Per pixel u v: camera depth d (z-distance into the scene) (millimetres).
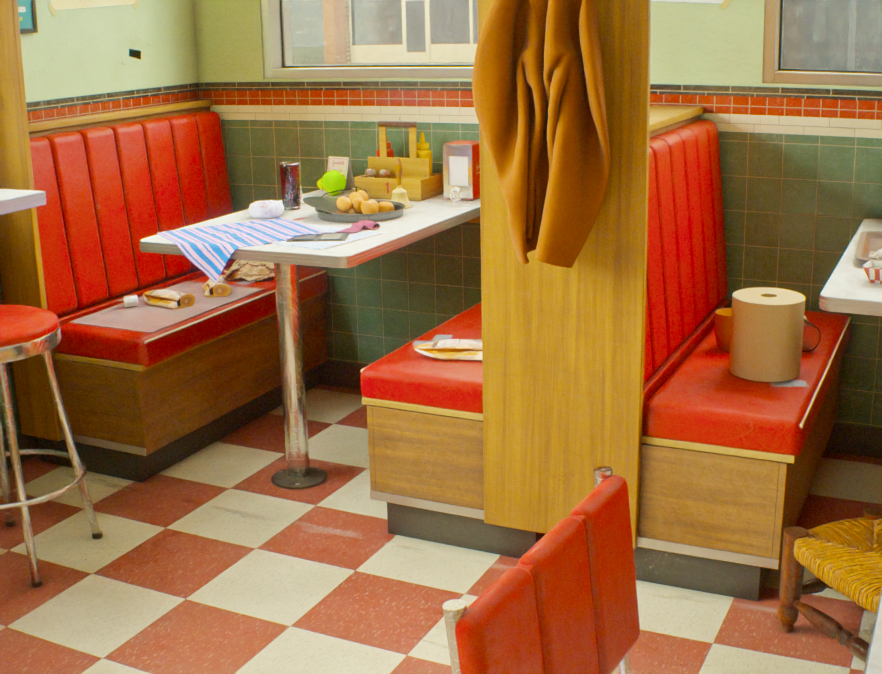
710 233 3296
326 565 2869
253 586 2763
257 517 3157
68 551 2952
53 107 3542
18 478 2712
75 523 3123
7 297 3410
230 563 2884
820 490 3243
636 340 2562
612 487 1251
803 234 3395
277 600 2694
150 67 3952
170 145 3921
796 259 3424
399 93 3861
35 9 3397
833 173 3310
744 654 2408
